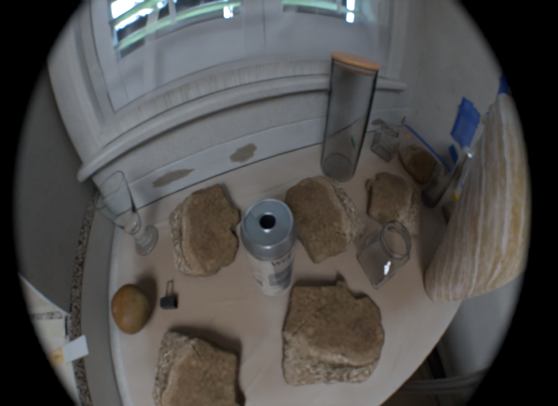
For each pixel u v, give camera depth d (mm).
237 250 353
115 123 266
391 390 171
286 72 362
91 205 300
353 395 185
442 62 330
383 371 198
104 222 348
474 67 191
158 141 349
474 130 305
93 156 271
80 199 255
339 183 441
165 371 190
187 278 320
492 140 77
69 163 216
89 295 215
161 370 190
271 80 363
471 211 129
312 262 331
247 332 265
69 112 174
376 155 505
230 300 297
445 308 228
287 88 357
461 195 163
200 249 324
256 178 462
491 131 77
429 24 283
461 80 282
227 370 202
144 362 213
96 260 277
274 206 212
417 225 325
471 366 241
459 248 154
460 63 249
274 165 487
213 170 466
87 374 103
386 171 463
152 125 294
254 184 451
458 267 155
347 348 209
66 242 183
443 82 372
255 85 346
